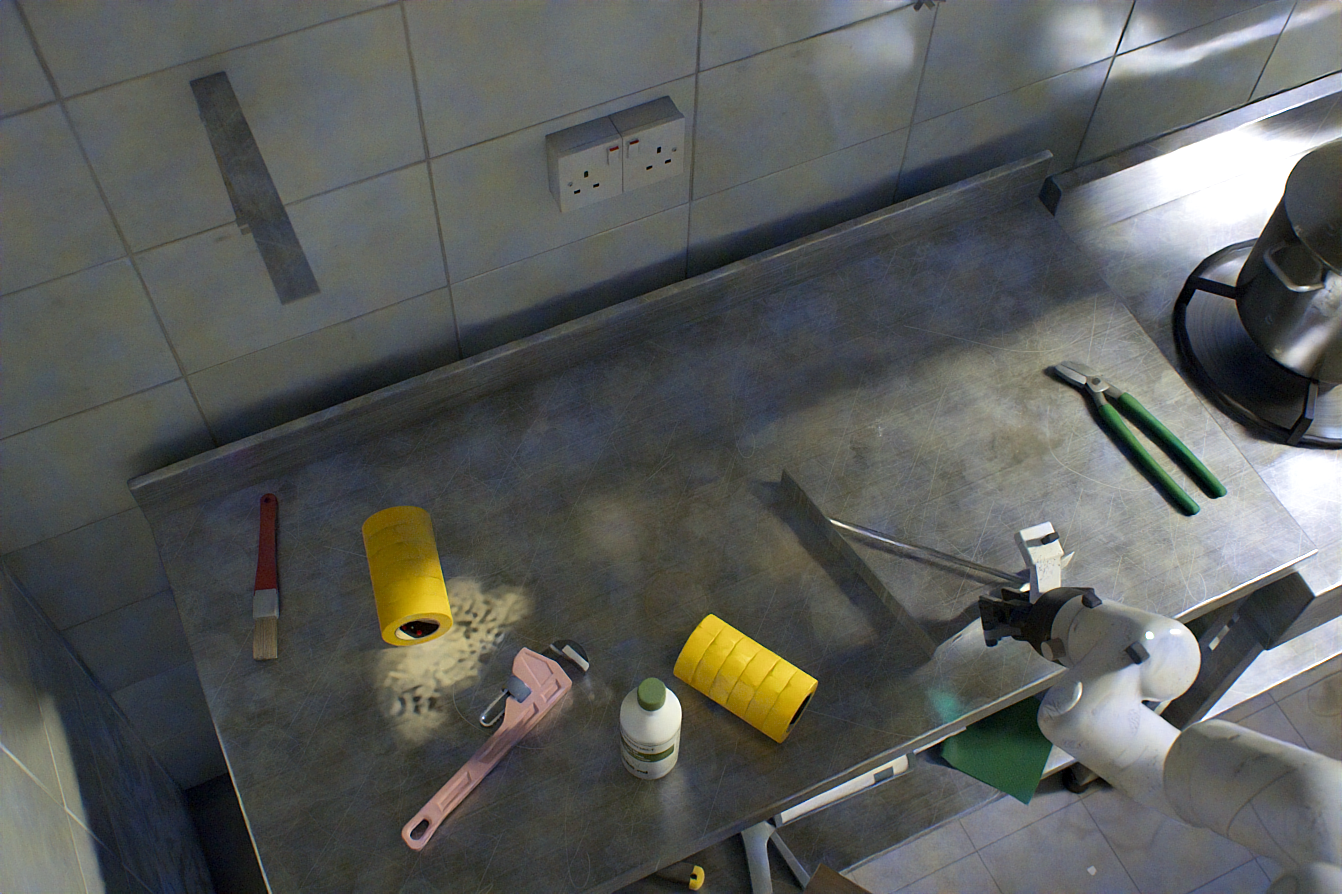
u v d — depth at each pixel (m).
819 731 1.521
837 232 1.785
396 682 1.539
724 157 1.668
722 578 1.615
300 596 1.591
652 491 1.673
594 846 1.451
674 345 1.785
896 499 1.675
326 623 1.574
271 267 1.147
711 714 1.528
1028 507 1.673
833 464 1.698
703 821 1.467
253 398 1.637
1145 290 1.975
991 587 1.617
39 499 1.611
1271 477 1.816
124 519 1.708
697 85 1.552
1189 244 2.022
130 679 1.998
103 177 1.299
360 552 1.621
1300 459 1.832
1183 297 1.934
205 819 2.320
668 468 1.690
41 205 1.293
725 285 1.765
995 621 1.447
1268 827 1.020
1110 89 1.914
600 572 1.615
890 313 1.819
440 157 1.467
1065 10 1.734
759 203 1.769
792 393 1.751
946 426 1.730
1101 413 1.734
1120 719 1.242
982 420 1.736
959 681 1.555
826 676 1.555
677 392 1.747
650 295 1.725
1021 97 1.838
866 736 1.519
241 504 1.651
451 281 1.628
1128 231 2.032
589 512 1.656
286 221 1.173
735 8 1.484
